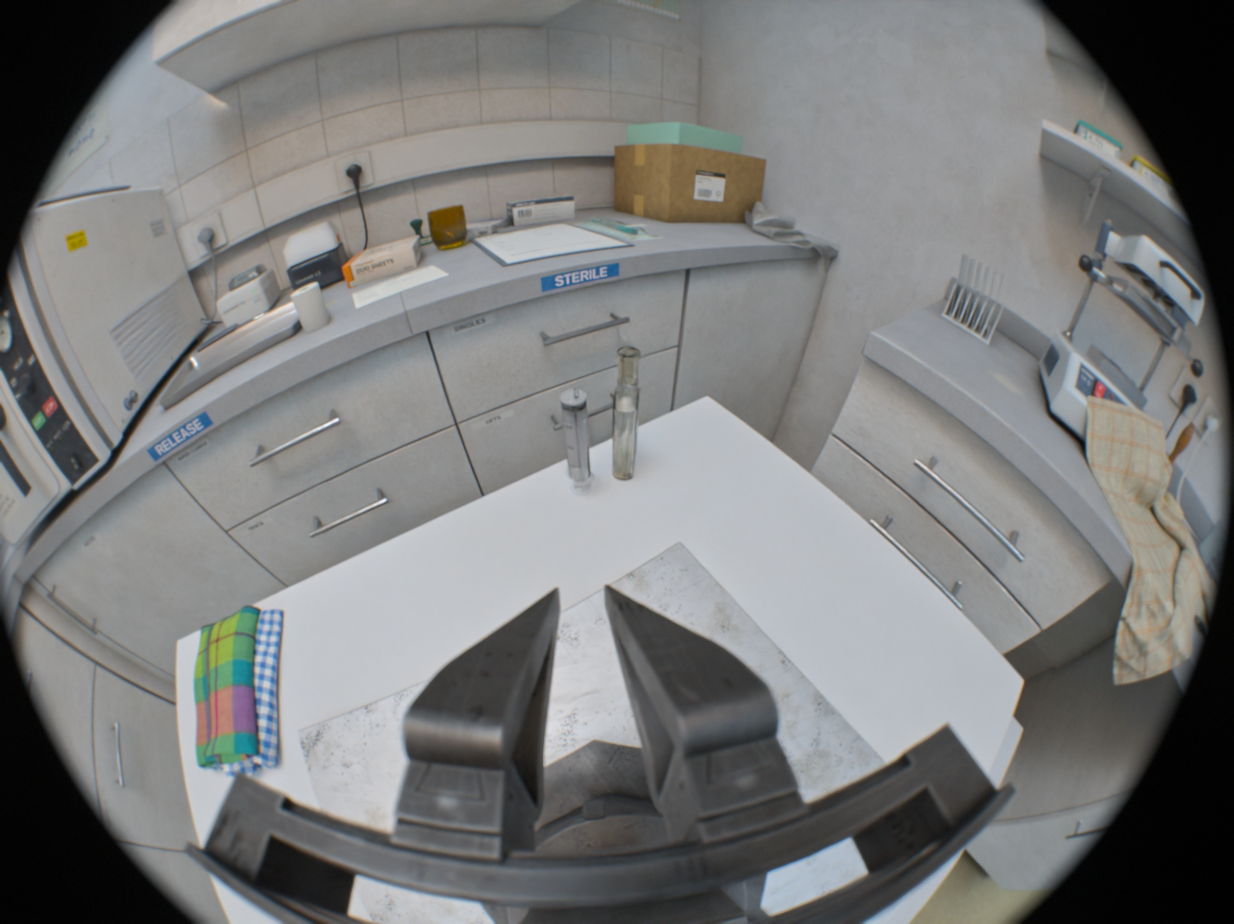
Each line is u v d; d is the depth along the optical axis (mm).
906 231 610
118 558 226
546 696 89
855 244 753
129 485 215
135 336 247
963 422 298
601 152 839
